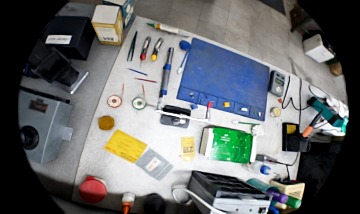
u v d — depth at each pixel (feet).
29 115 0.946
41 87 1.211
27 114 0.941
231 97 1.701
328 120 1.679
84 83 1.326
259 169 1.392
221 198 0.945
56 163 1.156
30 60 0.696
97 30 1.197
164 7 4.584
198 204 1.093
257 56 5.265
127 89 1.424
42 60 0.827
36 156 0.917
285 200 1.089
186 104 1.556
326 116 1.721
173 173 1.414
